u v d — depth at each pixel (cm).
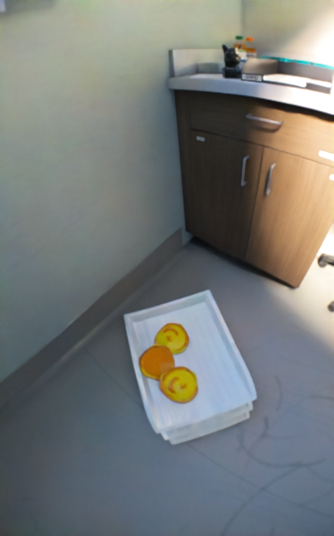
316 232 69.1
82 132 55.3
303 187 64.1
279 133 59.7
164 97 72.6
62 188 57.3
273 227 80.8
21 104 39.4
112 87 56.0
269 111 57.7
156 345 58.2
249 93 55.6
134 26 50.6
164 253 112.8
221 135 73.9
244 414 59.4
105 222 75.0
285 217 74.8
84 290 78.2
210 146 79.1
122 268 91.5
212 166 83.9
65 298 71.8
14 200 47.1
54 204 57.1
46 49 37.3
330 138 50.4
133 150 72.3
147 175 82.4
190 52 69.0
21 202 48.9
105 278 85.3
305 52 77.9
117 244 83.8
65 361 78.1
